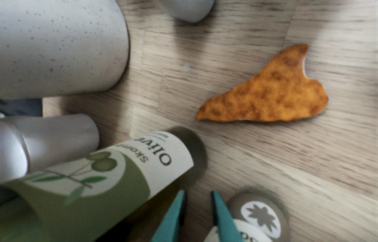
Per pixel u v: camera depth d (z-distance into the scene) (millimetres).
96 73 216
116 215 111
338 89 154
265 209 158
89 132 280
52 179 104
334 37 150
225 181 211
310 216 178
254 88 172
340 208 166
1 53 149
